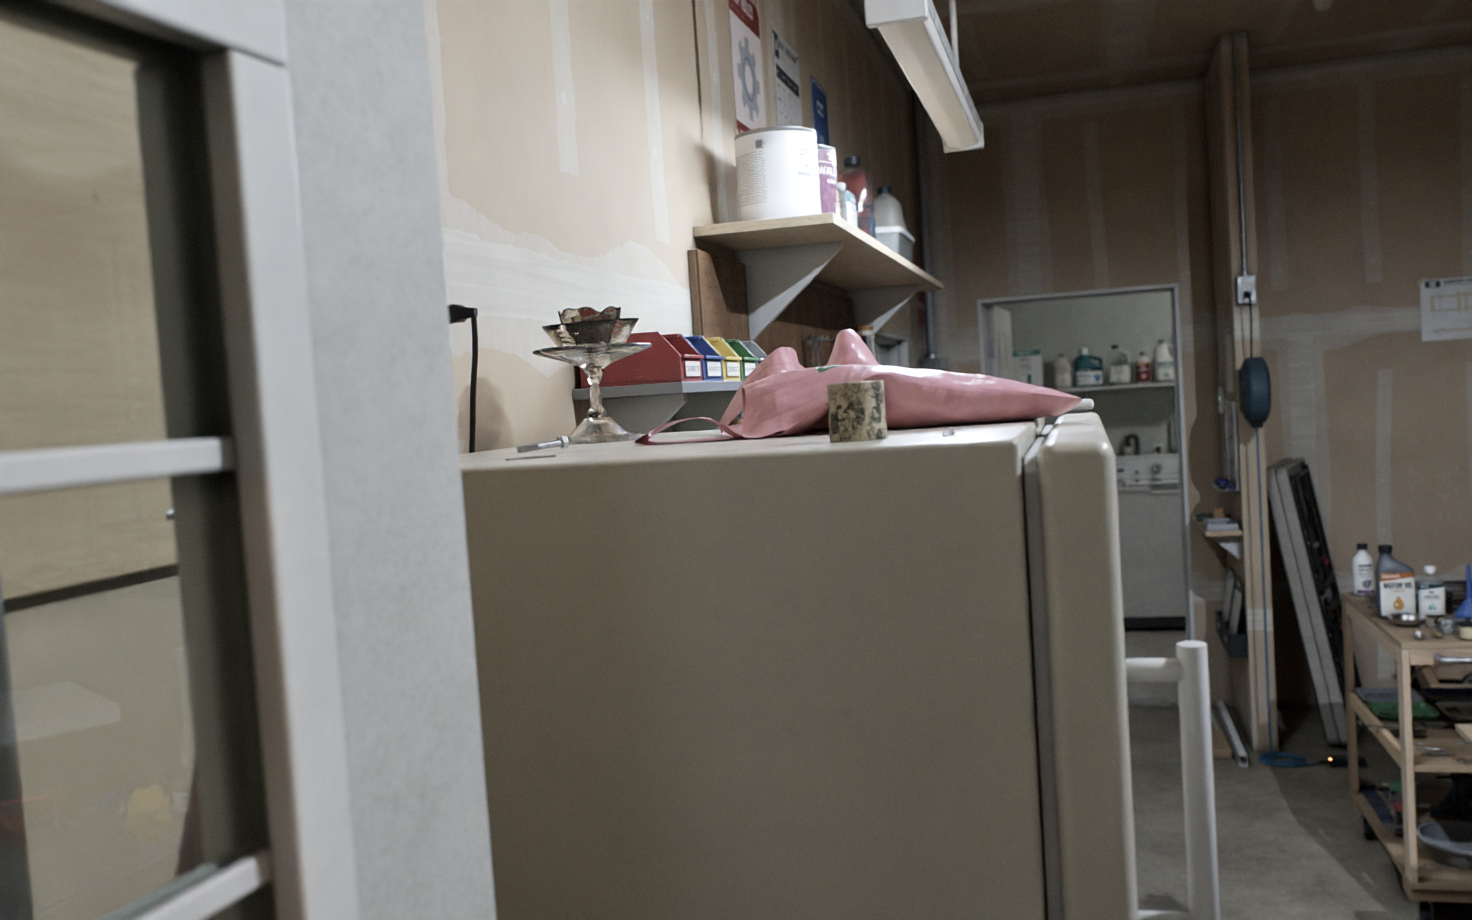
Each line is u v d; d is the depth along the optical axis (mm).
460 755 761
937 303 6172
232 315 591
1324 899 3765
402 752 702
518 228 1638
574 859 1019
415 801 712
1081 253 5981
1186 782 933
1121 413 8433
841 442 1031
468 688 774
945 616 927
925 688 935
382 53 716
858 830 956
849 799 956
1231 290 5181
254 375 590
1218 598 5928
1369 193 5643
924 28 2117
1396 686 5755
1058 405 1222
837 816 959
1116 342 8410
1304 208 5717
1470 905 3660
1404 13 4953
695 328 2349
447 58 1473
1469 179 5537
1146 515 7693
